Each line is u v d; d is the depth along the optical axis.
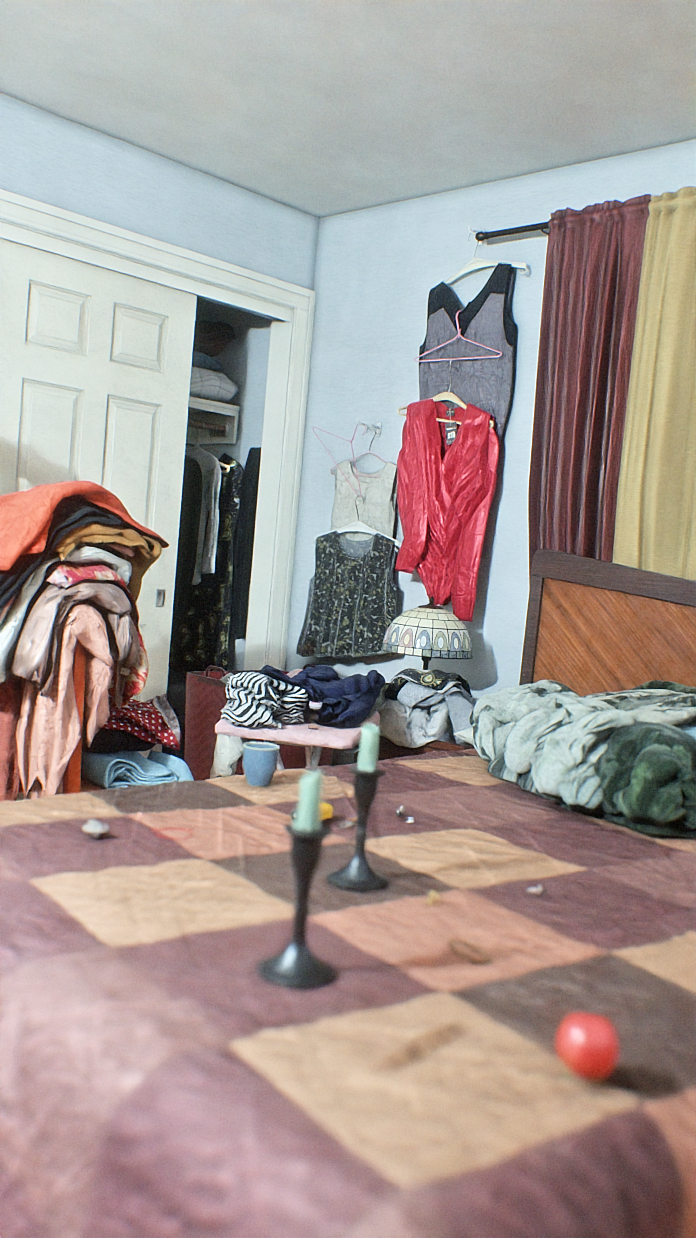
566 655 3.364
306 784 1.315
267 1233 0.892
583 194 3.587
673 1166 1.044
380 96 3.210
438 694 3.403
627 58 2.844
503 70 2.974
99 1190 1.063
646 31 2.696
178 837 1.903
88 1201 1.077
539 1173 0.953
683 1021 1.297
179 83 3.240
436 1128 1.000
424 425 3.873
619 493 3.344
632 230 3.350
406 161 3.716
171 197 3.917
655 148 3.412
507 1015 1.273
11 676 2.656
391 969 1.385
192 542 4.417
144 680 2.822
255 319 4.693
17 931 1.398
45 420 3.675
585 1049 1.090
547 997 1.322
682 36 2.705
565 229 3.513
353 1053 1.143
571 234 3.501
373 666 4.189
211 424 4.708
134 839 1.865
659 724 2.435
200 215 4.015
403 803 2.334
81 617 2.660
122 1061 1.110
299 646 4.295
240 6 2.746
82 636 2.649
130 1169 1.027
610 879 1.877
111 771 2.857
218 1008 1.218
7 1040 1.219
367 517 4.158
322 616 4.208
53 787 2.656
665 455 3.243
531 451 3.556
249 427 4.707
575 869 1.929
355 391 4.279
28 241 3.545
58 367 3.688
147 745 2.992
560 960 1.466
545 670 3.414
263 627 4.468
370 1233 0.855
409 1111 1.031
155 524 4.035
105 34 2.964
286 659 4.522
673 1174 1.037
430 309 3.958
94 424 3.809
